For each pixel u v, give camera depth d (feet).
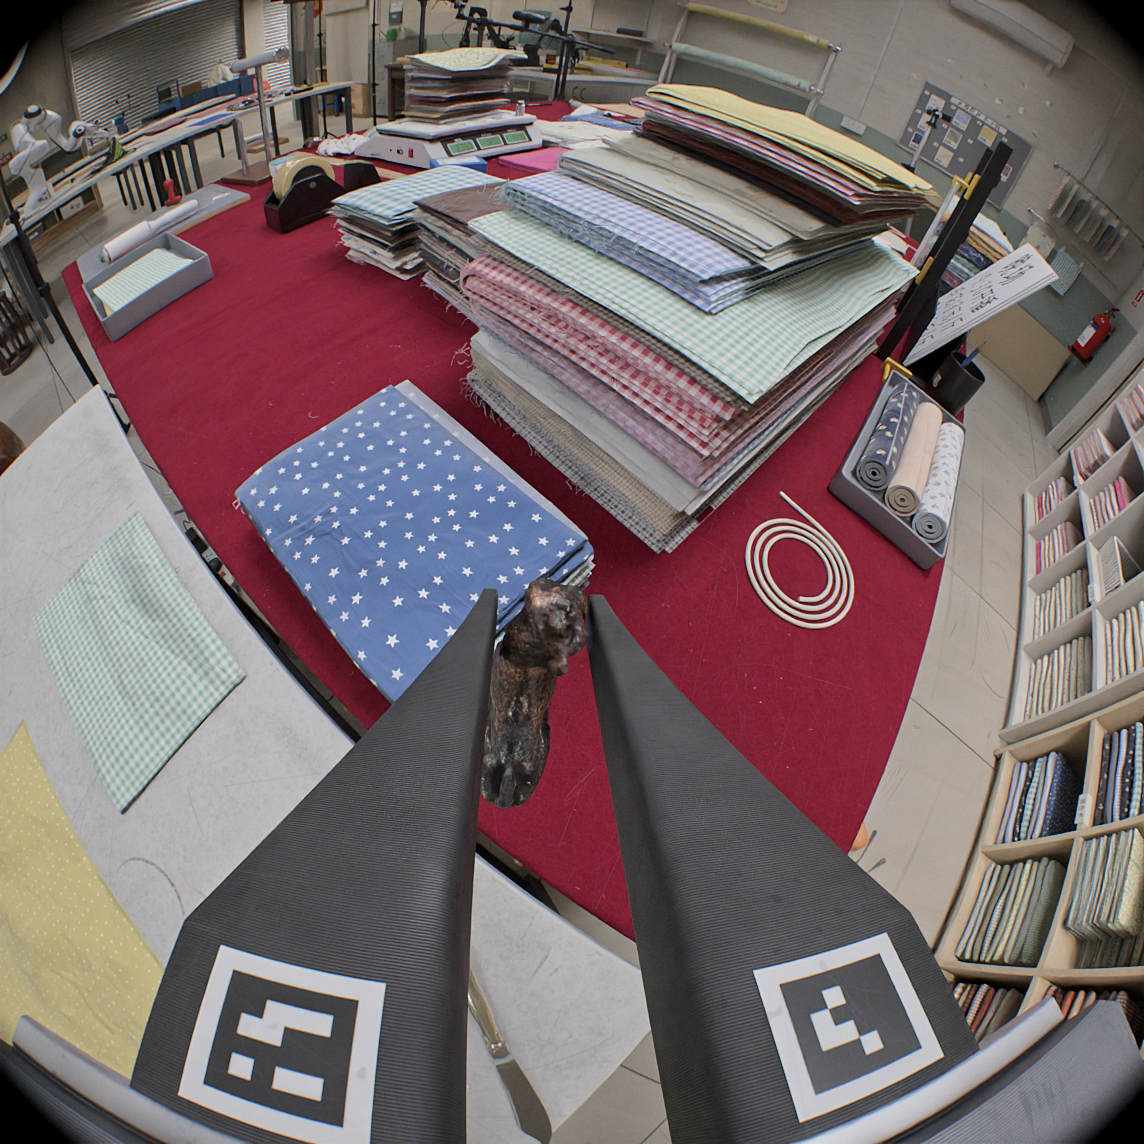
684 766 0.227
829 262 1.200
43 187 2.920
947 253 1.474
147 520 1.110
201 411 1.319
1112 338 5.433
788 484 1.491
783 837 0.183
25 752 0.703
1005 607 4.747
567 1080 0.653
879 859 3.191
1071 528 4.482
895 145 6.807
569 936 0.826
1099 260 5.121
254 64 1.729
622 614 1.186
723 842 0.181
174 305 1.618
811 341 0.952
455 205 1.363
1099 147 3.292
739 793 0.210
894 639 1.267
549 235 0.993
